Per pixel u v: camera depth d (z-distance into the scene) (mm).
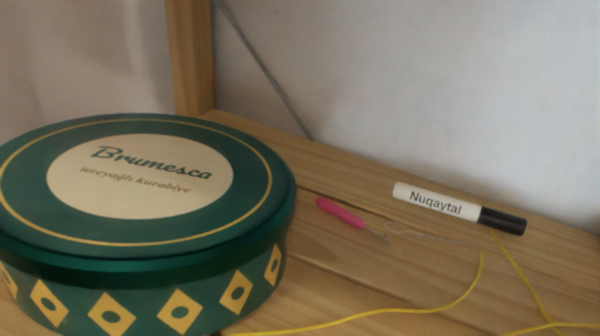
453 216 512
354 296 398
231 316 345
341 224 471
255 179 363
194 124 414
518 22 462
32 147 350
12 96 769
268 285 366
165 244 294
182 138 393
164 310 310
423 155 571
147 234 298
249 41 572
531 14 454
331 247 442
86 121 390
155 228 304
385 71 533
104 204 314
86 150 358
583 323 416
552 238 509
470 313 404
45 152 348
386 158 590
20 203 302
